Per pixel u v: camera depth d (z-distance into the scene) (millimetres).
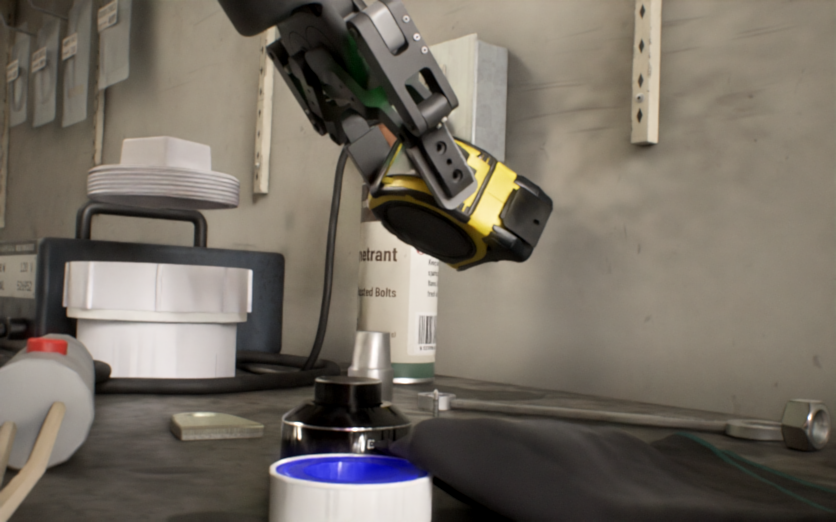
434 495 320
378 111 430
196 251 851
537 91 769
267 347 898
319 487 254
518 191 464
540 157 763
